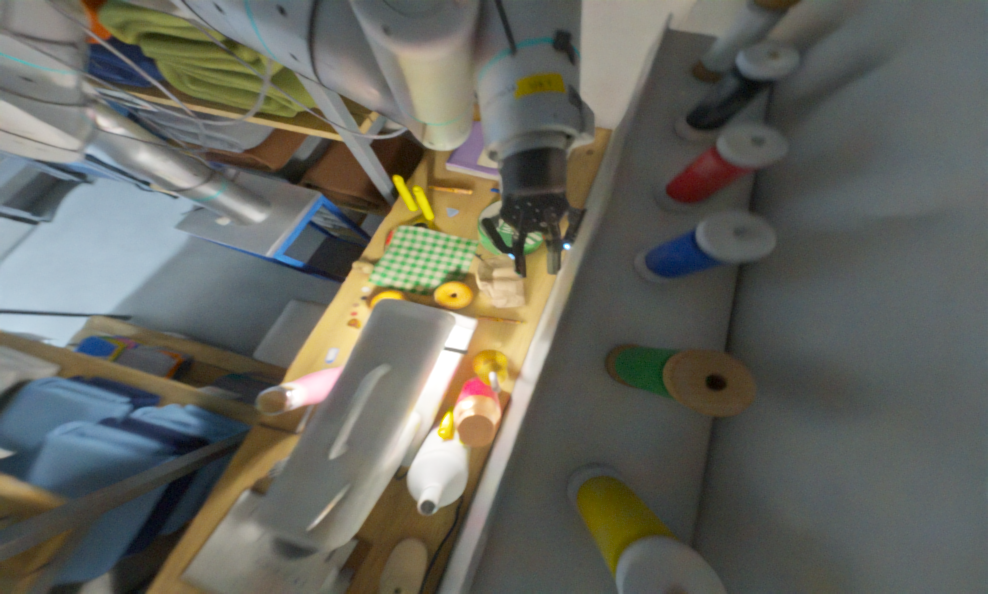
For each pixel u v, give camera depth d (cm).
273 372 115.6
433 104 24.7
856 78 11.6
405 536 46.7
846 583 6.4
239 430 71.1
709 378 7.9
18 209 152.9
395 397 28.0
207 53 43.6
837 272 9.2
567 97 19.5
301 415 52.6
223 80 51.0
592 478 9.7
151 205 155.7
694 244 9.4
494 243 27.0
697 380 7.4
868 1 12.7
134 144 46.9
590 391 11.3
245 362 117.0
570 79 19.2
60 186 160.2
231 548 45.9
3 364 71.8
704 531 9.8
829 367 8.3
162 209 154.8
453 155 68.3
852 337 8.1
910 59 9.9
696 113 14.1
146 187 144.9
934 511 5.7
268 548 45.9
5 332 82.4
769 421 9.3
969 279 6.5
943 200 7.5
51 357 79.6
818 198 11.0
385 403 27.8
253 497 48.1
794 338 9.6
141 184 140.9
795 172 12.5
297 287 139.8
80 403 65.5
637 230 13.6
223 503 48.3
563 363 11.6
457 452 37.5
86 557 47.7
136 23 42.6
